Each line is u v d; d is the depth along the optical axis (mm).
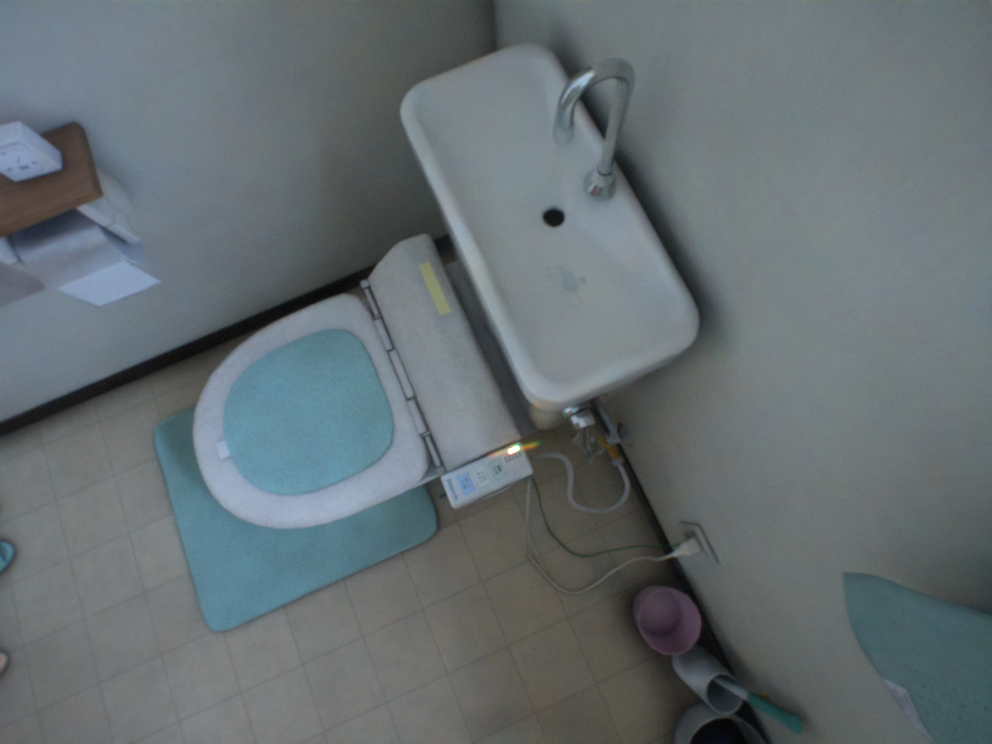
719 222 525
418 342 960
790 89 374
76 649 1357
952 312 327
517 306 627
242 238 1161
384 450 954
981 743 346
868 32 304
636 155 631
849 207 368
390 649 1329
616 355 597
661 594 1328
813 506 581
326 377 988
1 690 1343
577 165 672
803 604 711
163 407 1490
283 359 1000
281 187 1070
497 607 1341
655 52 509
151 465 1455
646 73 538
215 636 1351
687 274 634
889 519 467
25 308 1082
